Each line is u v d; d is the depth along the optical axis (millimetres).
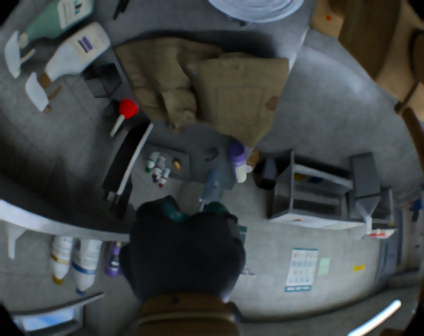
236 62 269
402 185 1637
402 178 1487
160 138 698
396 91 168
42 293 164
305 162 2114
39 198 227
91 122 456
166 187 1589
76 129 391
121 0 170
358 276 1613
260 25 220
